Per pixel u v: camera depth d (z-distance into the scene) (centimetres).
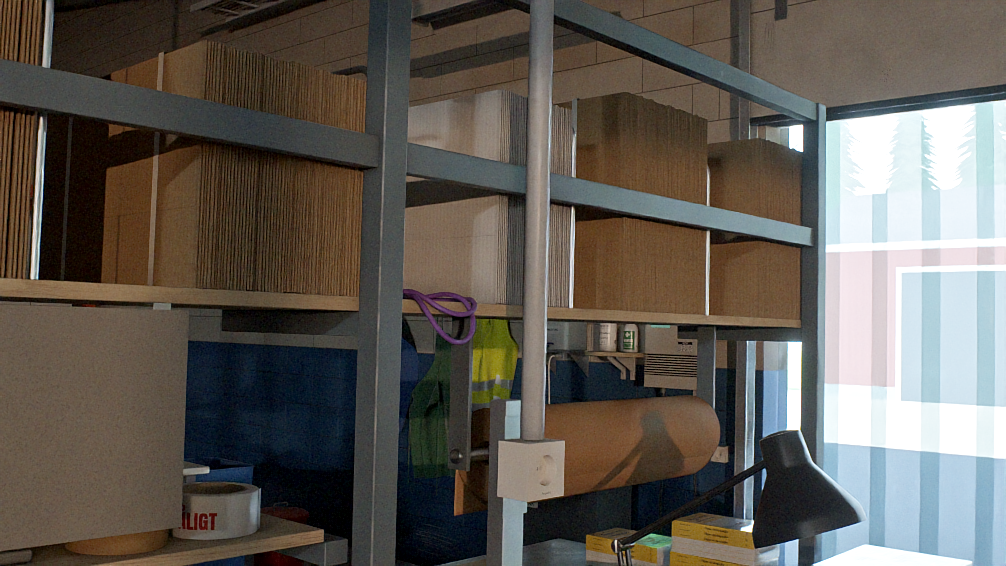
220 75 109.4
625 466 170.1
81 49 965.8
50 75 91.5
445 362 580.9
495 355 554.4
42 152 94.3
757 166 203.8
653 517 486.4
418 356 608.0
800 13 439.1
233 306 112.3
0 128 91.7
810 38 435.2
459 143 149.2
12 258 92.2
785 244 211.4
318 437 671.0
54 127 134.2
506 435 127.9
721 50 475.4
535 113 128.6
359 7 668.0
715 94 476.4
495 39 579.0
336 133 116.8
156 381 101.2
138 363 99.8
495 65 577.8
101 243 122.2
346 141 117.9
